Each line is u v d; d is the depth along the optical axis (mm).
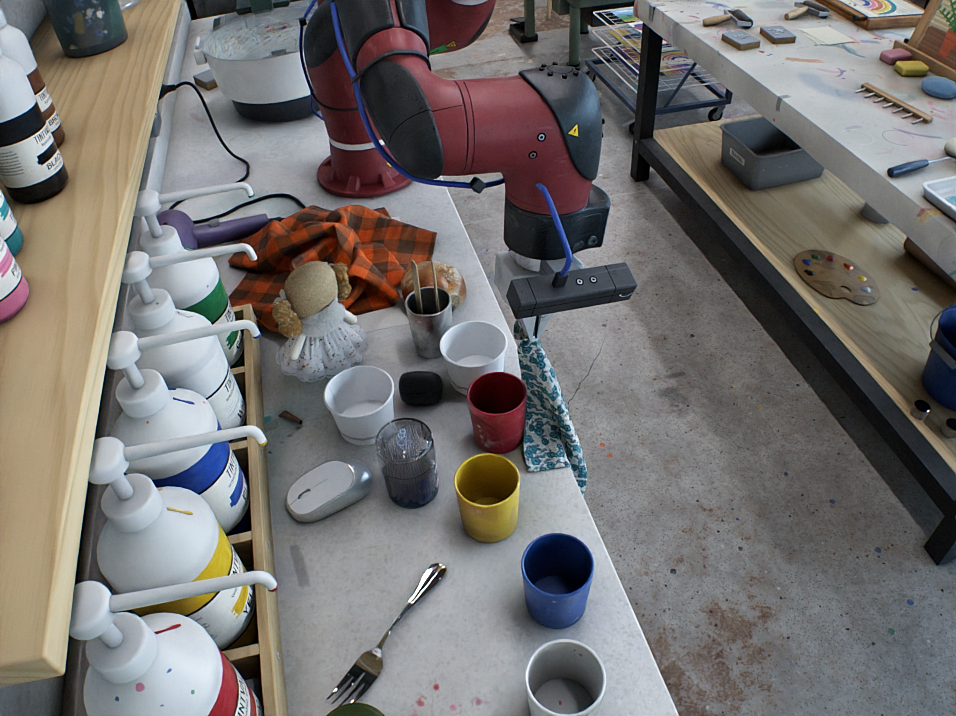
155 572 604
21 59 578
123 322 1051
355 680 709
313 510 840
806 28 2282
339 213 1249
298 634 751
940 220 1468
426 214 1317
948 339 1876
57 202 567
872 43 2183
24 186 554
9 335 447
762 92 1978
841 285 2188
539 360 842
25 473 363
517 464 901
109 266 496
